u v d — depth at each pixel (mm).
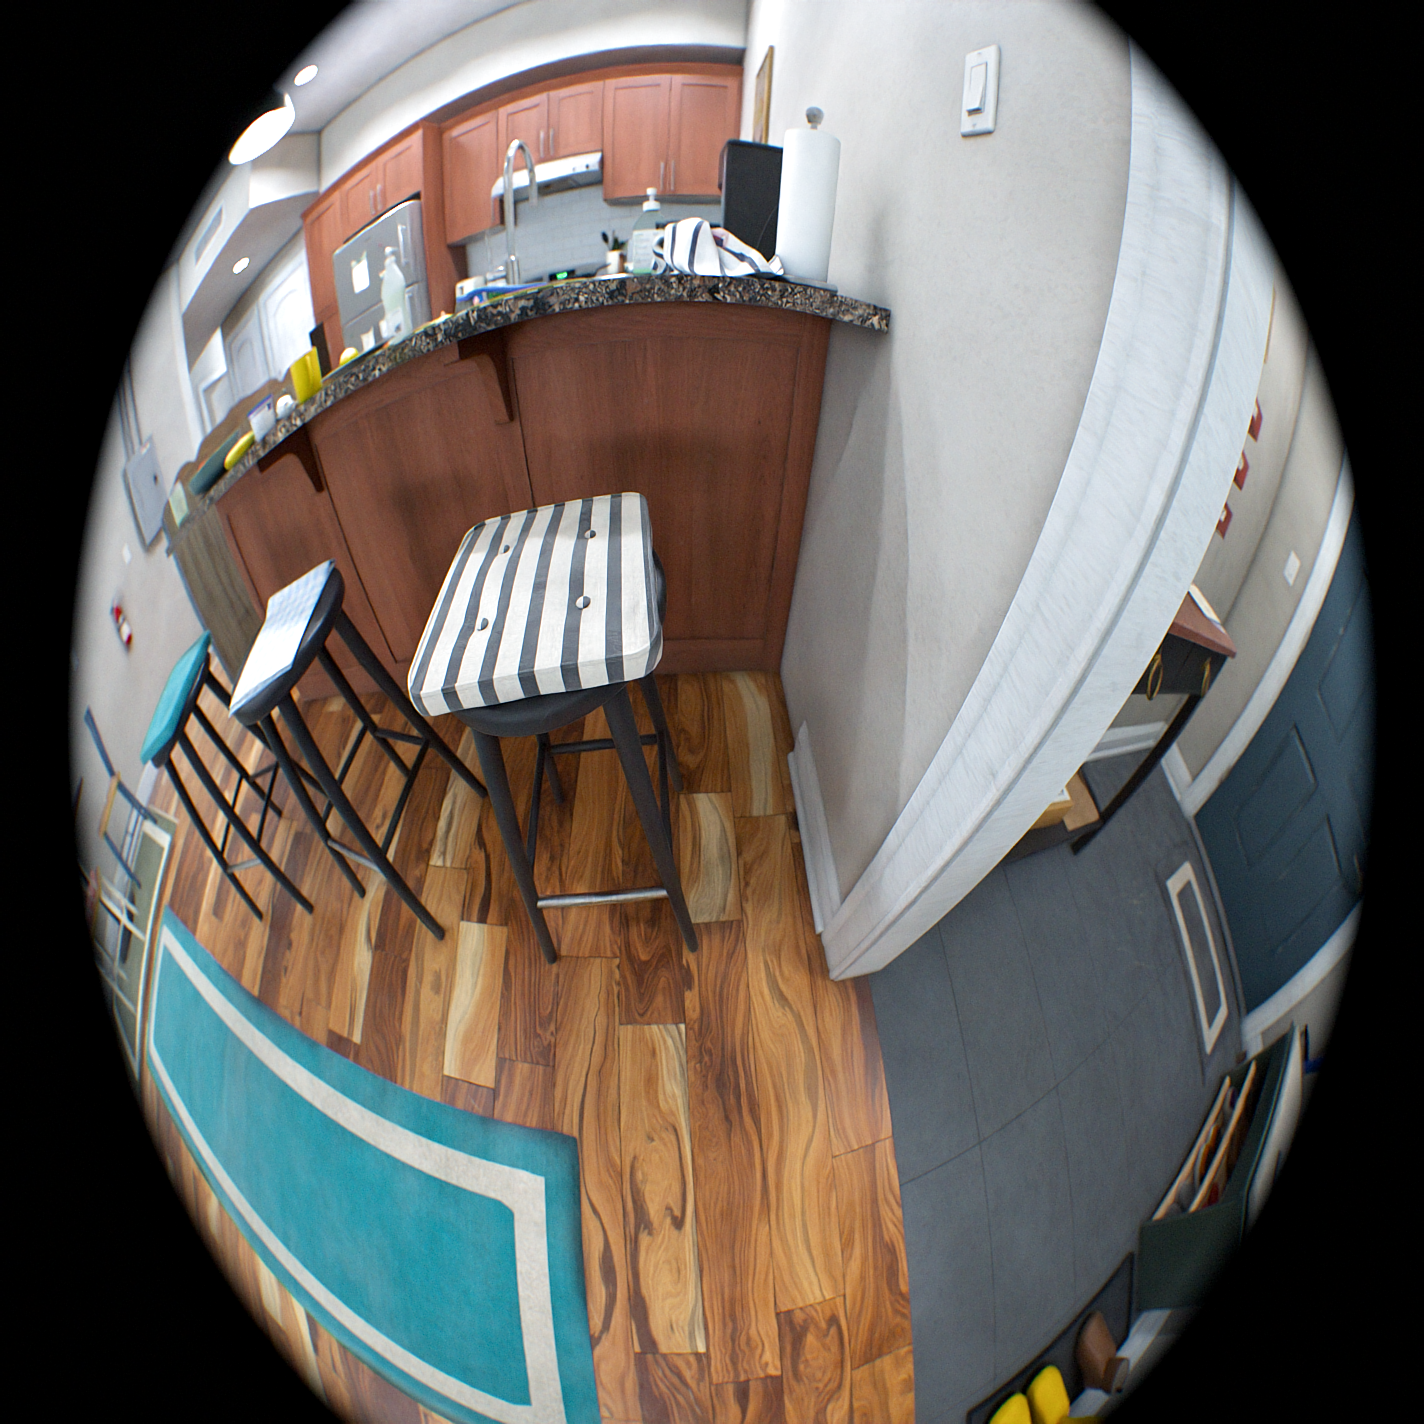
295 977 580
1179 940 729
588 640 370
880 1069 704
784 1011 779
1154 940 762
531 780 1046
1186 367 81
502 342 623
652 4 687
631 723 471
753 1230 524
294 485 623
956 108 181
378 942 724
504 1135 567
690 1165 596
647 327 674
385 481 741
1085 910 870
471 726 365
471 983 734
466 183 1272
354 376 376
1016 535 304
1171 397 102
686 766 1110
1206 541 138
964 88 149
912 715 529
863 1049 731
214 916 508
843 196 517
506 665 346
